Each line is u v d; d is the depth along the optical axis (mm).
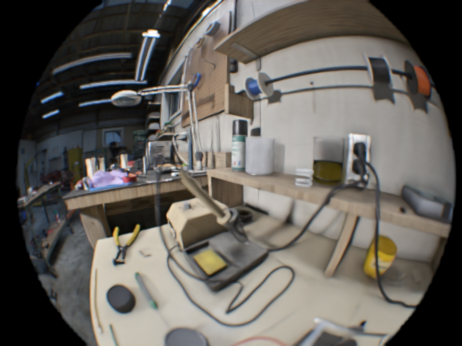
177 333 88
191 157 632
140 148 2972
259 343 90
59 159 2163
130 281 167
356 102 221
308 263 246
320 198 204
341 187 200
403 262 101
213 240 316
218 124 675
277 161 451
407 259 96
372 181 226
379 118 181
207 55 639
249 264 239
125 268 194
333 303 127
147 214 509
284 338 92
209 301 169
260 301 170
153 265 231
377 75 105
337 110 270
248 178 340
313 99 315
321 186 262
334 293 148
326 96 282
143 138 2334
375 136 203
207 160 719
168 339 73
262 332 109
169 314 127
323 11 93
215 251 295
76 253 622
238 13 400
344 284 158
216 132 697
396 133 149
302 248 302
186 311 141
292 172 414
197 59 740
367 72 133
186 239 293
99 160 467
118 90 3246
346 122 259
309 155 362
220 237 330
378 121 186
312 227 375
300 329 100
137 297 138
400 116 125
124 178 373
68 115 2142
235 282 197
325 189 239
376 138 202
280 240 347
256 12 325
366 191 211
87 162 350
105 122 3807
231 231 268
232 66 488
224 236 335
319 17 124
